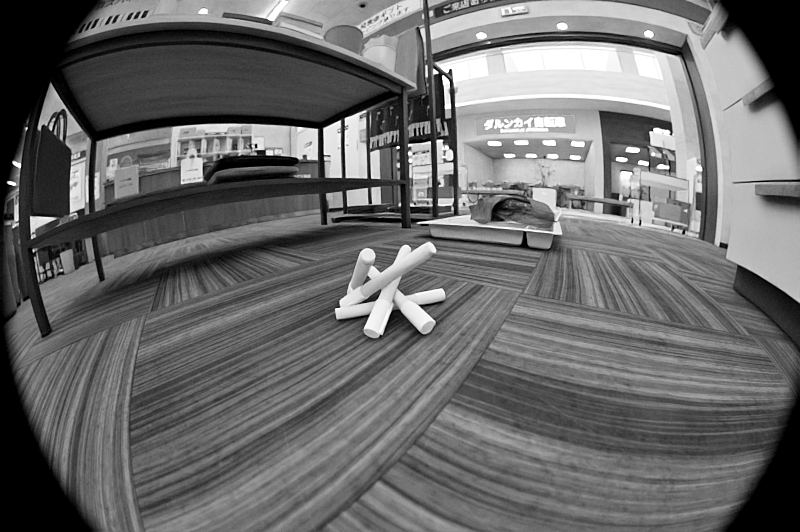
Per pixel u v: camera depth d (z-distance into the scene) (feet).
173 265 1.945
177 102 1.607
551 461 0.286
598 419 0.340
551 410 0.405
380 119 5.126
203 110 2.177
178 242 5.114
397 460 0.338
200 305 0.946
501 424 0.398
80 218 0.445
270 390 0.488
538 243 1.977
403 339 0.739
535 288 1.098
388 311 0.783
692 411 0.210
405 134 3.178
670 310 0.675
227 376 0.506
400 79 2.717
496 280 1.237
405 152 3.251
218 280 1.357
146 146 13.039
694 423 0.178
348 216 5.322
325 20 7.963
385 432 0.402
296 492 0.250
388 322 0.848
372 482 0.291
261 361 0.596
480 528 0.197
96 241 1.244
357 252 2.016
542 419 0.388
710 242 3.810
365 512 0.234
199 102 1.910
